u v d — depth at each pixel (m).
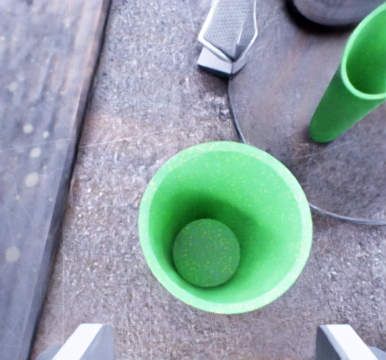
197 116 0.366
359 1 0.177
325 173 0.289
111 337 0.114
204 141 0.360
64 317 0.314
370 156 0.247
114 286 0.322
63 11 0.363
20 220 0.313
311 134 0.265
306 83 0.238
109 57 0.375
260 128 0.316
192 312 0.321
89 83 0.351
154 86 0.370
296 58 0.234
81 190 0.341
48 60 0.350
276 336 0.321
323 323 0.326
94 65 0.356
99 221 0.335
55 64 0.349
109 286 0.322
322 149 0.269
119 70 0.372
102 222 0.335
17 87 0.341
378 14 0.173
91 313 0.316
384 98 0.203
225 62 0.370
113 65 0.373
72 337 0.103
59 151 0.329
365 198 0.297
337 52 0.204
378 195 0.287
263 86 0.284
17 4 0.362
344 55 0.202
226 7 0.356
